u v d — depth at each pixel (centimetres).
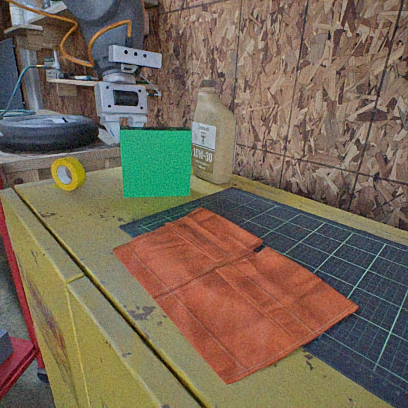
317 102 69.8
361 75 61.5
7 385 91.4
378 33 57.4
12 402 105.2
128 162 55.7
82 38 150.3
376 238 46.9
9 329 135.8
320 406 21.8
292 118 75.6
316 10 64.7
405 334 28.4
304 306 30.9
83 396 45.3
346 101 65.0
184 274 35.5
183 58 99.4
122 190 62.0
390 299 33.1
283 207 57.0
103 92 53.6
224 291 32.8
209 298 31.9
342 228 49.7
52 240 42.6
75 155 98.6
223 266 37.0
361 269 38.5
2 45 264.4
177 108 108.1
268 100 79.4
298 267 36.5
